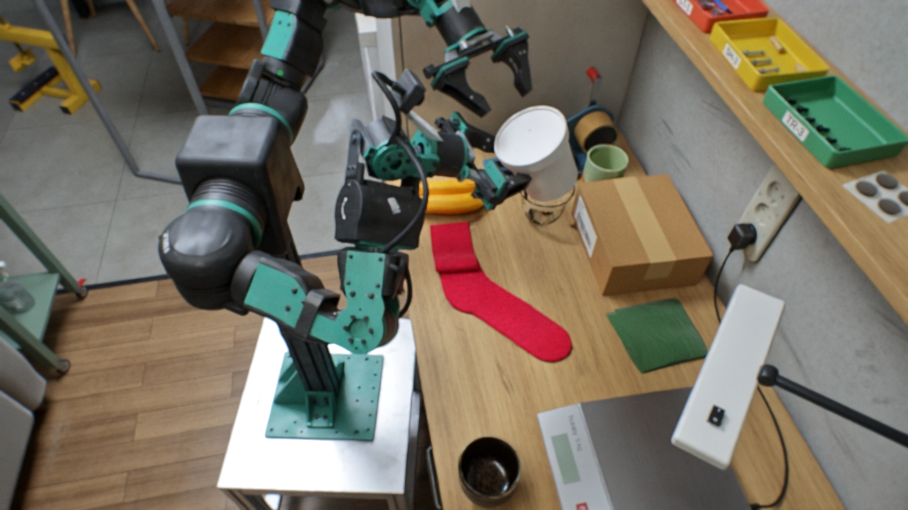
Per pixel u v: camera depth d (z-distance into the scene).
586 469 0.839
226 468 1.242
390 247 0.625
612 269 1.004
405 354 1.419
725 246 1.053
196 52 2.669
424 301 1.061
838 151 0.605
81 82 2.131
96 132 2.703
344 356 1.404
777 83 0.705
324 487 1.217
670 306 1.048
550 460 0.860
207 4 2.508
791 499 0.841
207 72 3.016
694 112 1.087
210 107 2.827
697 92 1.068
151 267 2.195
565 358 0.987
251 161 0.716
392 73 1.261
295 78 0.872
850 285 0.783
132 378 1.900
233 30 2.793
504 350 0.996
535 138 0.751
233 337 2.000
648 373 0.969
